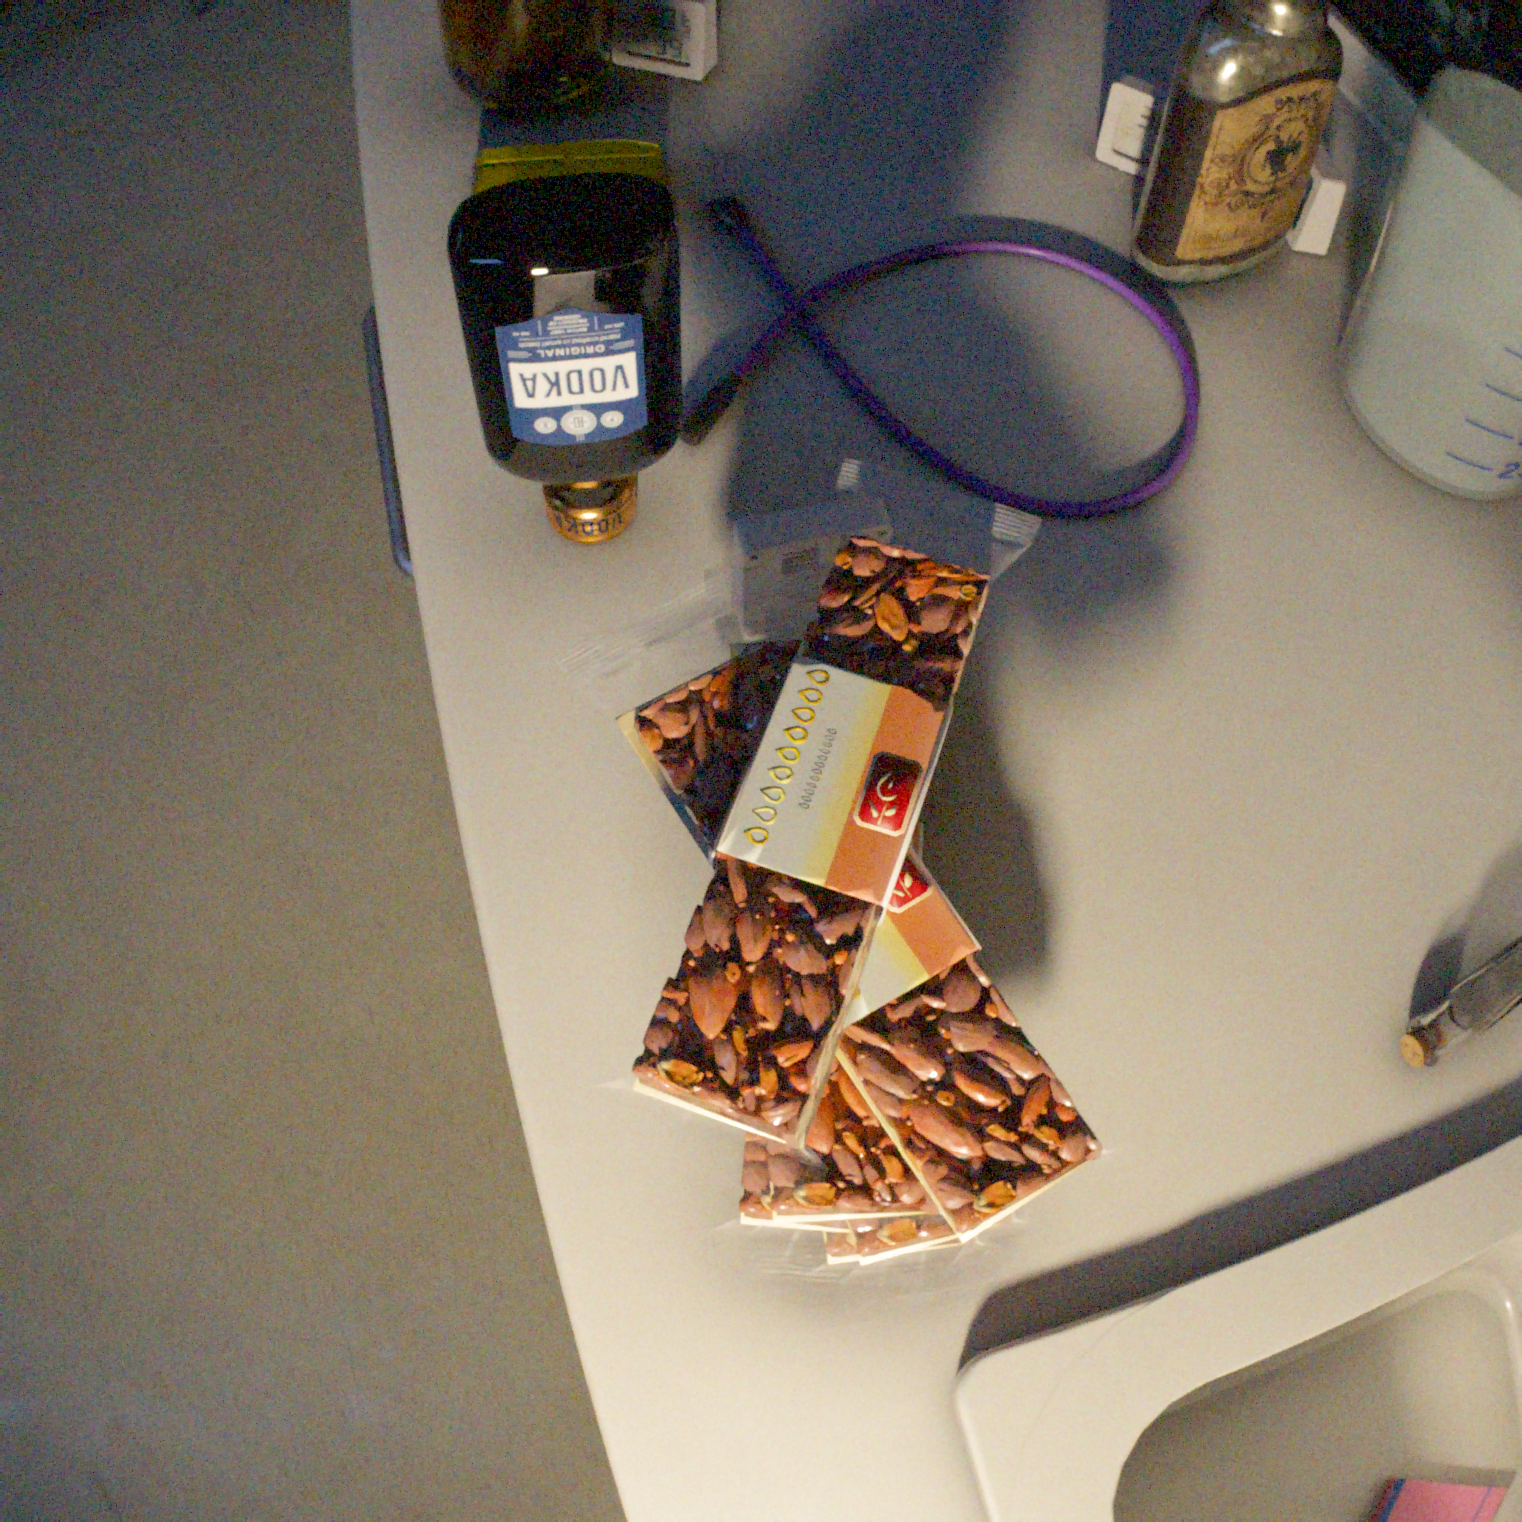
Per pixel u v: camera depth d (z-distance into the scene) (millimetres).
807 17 639
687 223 563
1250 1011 423
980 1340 379
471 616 476
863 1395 371
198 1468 1096
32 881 1345
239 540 1533
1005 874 441
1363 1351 512
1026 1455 353
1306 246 569
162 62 1995
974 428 518
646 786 451
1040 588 488
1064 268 559
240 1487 1093
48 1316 1147
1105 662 476
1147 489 503
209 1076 1269
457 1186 1237
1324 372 542
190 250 1751
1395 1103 410
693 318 538
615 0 578
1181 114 471
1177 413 526
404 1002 1310
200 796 1395
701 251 555
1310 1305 371
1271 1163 402
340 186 1804
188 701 1442
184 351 1664
